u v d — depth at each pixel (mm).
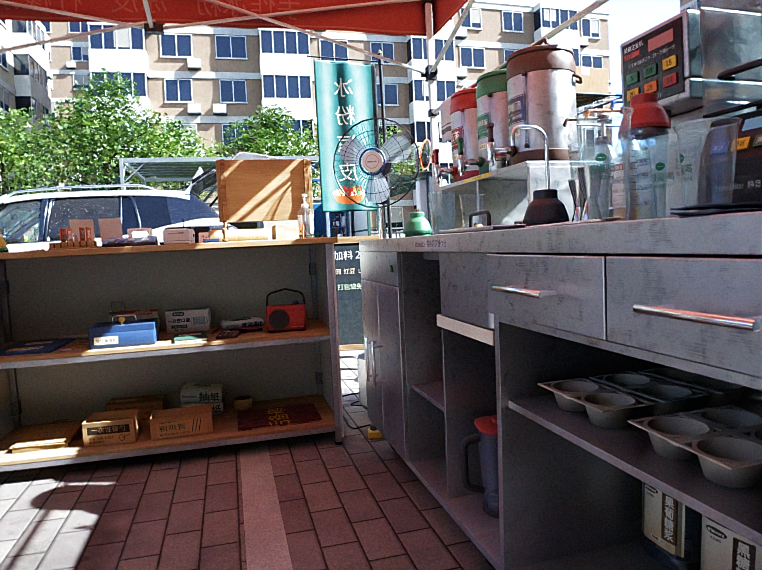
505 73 1914
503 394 1170
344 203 3379
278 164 2718
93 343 2163
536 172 1661
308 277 2833
